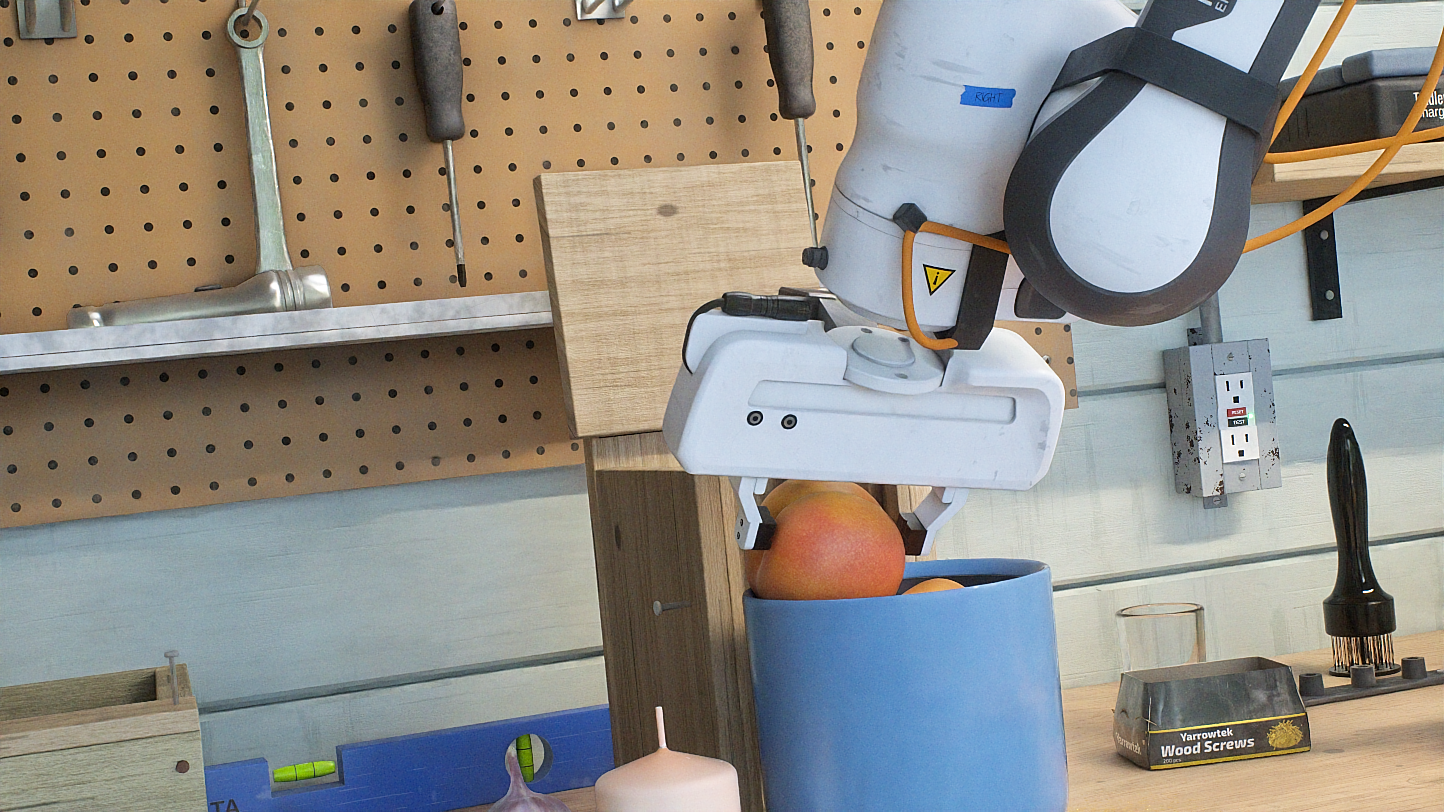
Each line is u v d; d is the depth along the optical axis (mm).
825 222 1003
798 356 1000
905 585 1156
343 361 1453
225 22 1430
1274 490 1733
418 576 1494
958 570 1146
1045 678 1042
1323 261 1739
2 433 1378
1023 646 1028
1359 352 1763
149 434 1409
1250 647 1722
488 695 1509
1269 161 948
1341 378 1756
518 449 1493
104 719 938
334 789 1386
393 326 1366
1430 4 1794
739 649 1159
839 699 1015
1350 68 1519
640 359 1284
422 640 1494
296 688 1464
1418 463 1780
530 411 1497
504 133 1494
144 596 1431
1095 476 1677
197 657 1442
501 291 1491
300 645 1465
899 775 1008
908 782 1008
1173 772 1313
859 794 1014
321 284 1378
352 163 1457
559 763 1440
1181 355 1670
